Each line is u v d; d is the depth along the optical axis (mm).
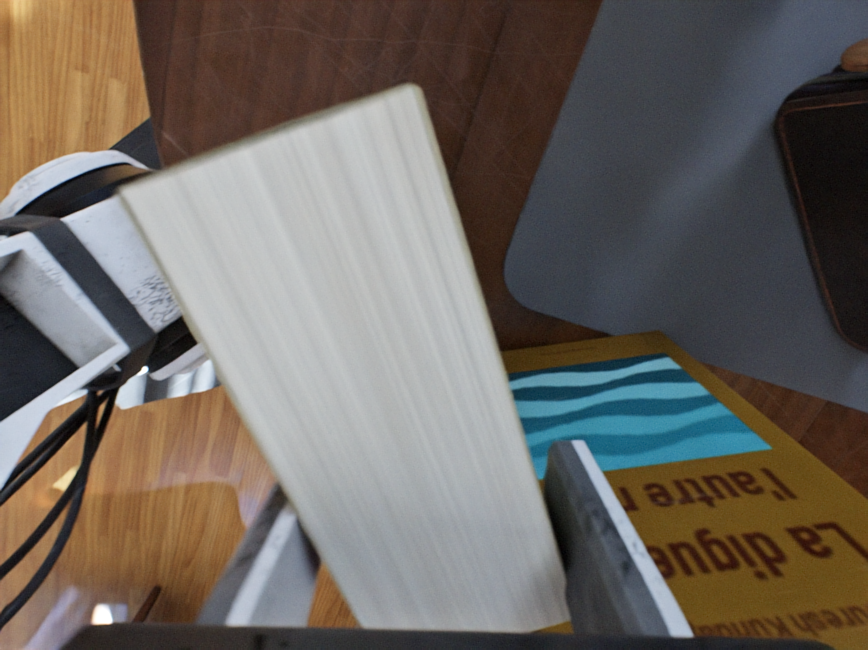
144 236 68
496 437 84
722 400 212
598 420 210
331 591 1375
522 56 228
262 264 70
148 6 210
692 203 256
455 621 101
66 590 1307
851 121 199
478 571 96
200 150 233
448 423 83
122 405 926
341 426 81
